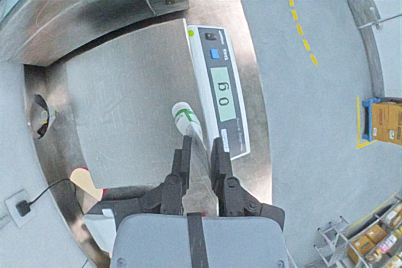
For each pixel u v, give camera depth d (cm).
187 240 7.2
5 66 22.0
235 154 36.7
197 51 30.4
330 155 135.1
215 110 33.3
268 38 115.4
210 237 7.4
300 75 120.9
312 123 129.2
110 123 31.4
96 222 35.2
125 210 9.6
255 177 43.9
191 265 6.2
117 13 27.3
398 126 75.6
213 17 35.4
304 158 136.1
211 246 7.0
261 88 39.0
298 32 112.3
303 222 152.3
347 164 137.1
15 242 18.0
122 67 29.1
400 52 59.1
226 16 35.2
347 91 121.0
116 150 32.6
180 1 29.2
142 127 31.5
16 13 10.5
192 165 32.9
